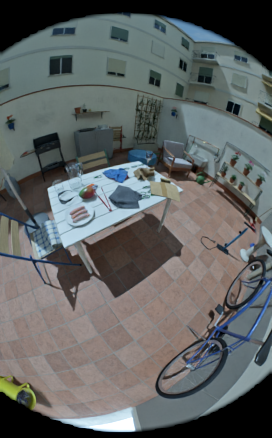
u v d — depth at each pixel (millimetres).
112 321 888
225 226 1746
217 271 1221
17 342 487
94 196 881
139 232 1572
